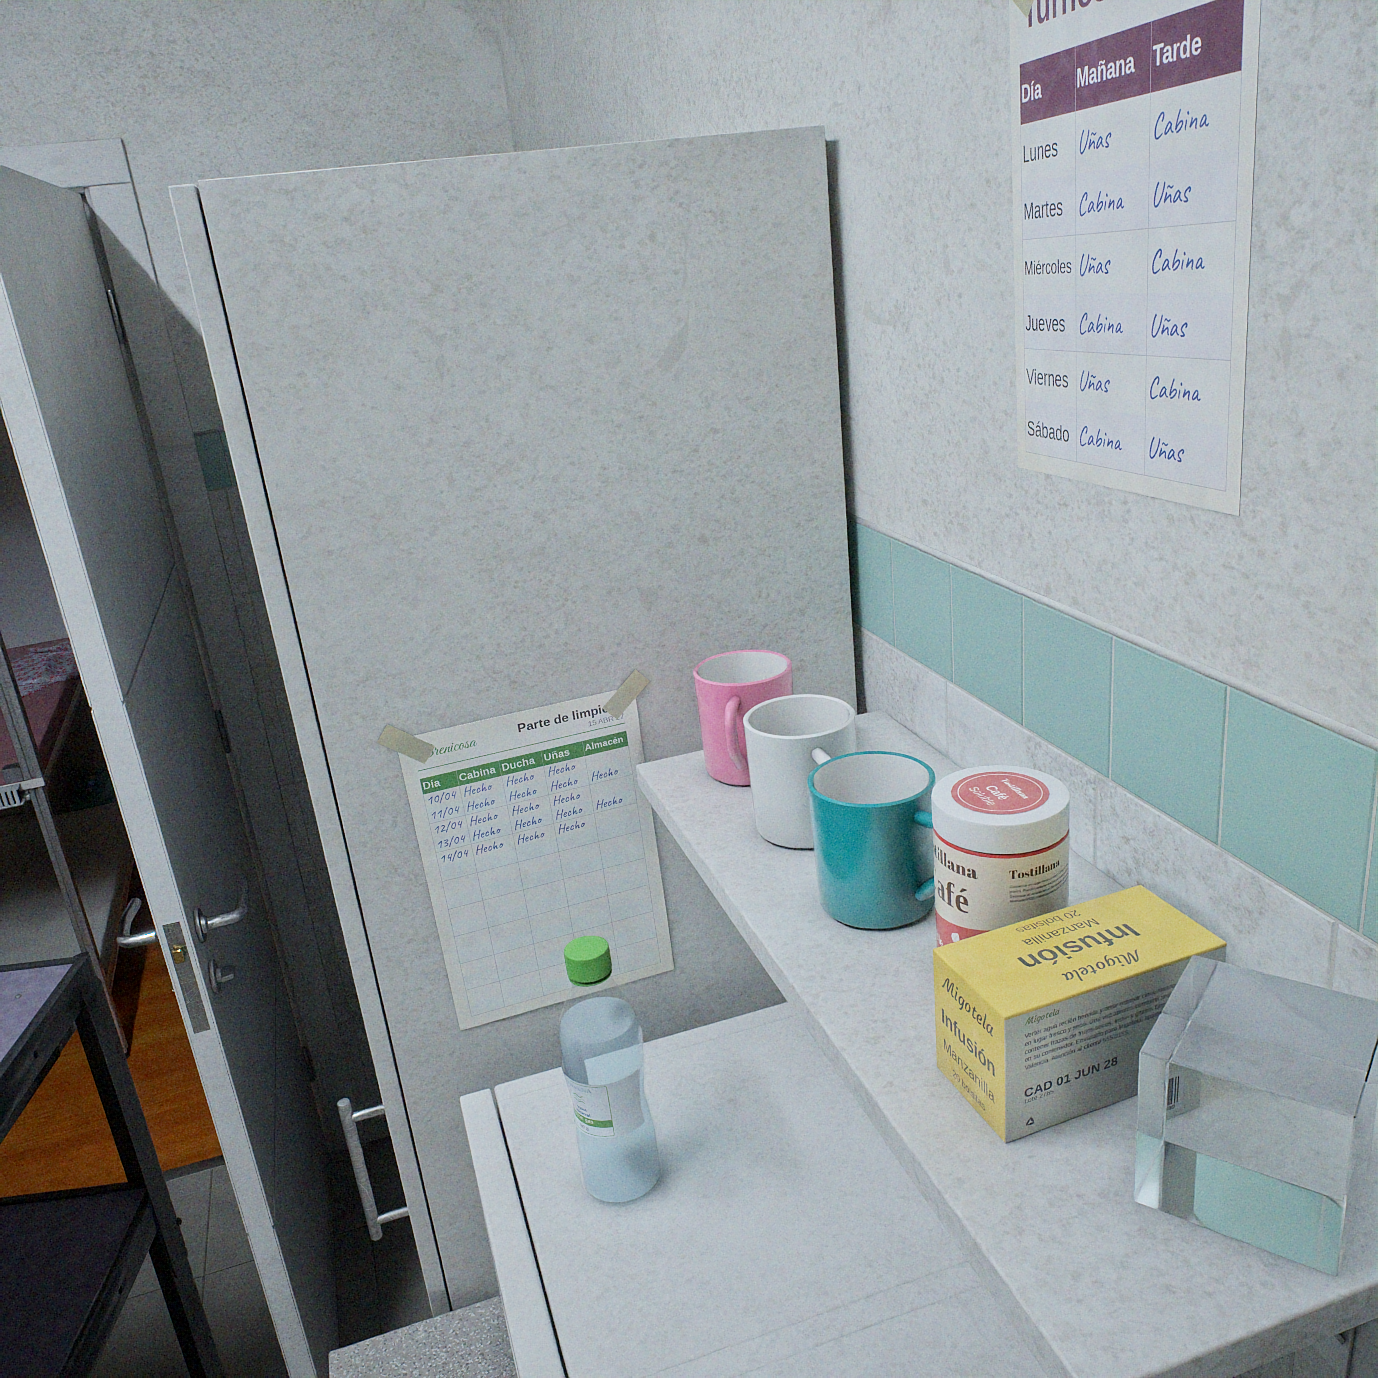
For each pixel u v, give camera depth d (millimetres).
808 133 966
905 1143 602
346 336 908
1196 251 622
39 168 1994
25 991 1556
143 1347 2299
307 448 924
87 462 1598
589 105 1668
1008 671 889
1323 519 579
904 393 958
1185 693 701
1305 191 550
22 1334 1521
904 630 1043
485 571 996
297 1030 2677
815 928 788
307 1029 2624
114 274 2074
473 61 2152
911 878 764
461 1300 1220
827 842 768
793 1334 817
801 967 749
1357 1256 512
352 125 2124
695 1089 1058
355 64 2097
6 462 3788
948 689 986
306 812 2484
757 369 1014
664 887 1143
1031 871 657
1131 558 725
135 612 1721
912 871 763
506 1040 1141
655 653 1065
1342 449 560
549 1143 1013
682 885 1148
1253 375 603
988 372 835
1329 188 538
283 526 936
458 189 900
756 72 1108
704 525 1042
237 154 2084
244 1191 1776
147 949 3672
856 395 1042
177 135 2049
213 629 2305
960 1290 836
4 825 4340
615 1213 934
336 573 960
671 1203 937
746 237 977
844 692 1137
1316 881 630
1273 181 567
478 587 998
